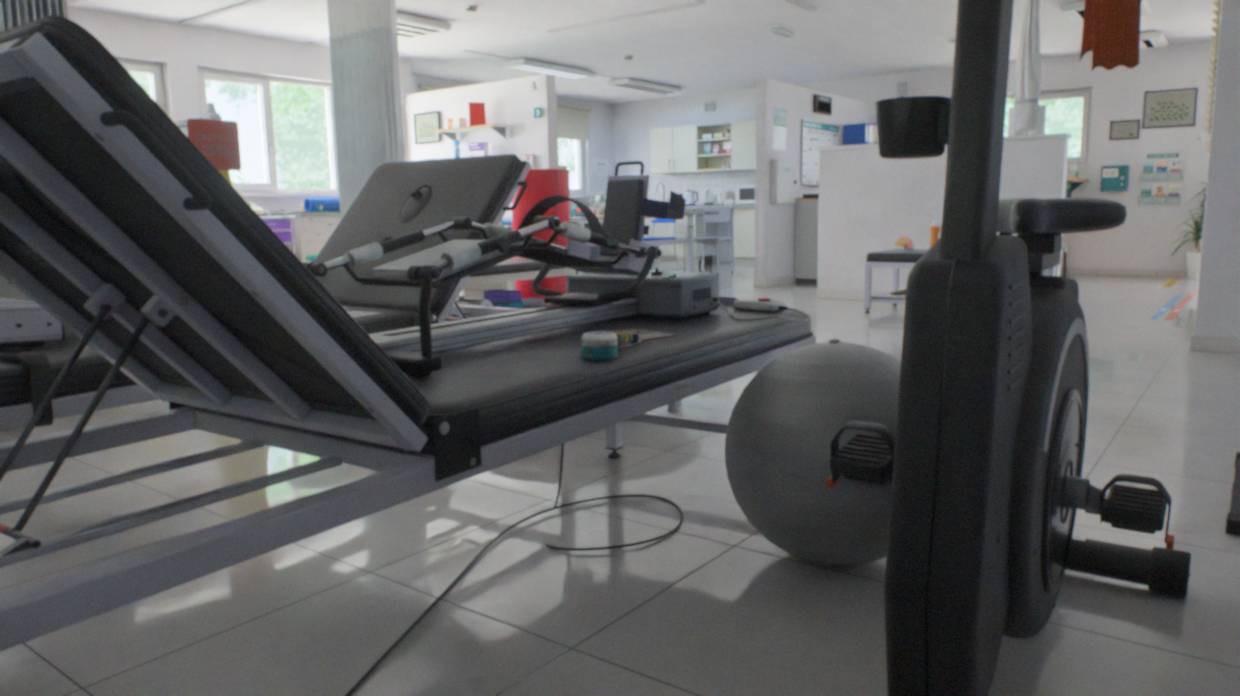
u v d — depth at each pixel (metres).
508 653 1.573
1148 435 2.975
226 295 1.092
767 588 1.826
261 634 1.656
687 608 1.741
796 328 2.277
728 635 1.626
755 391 1.871
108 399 1.792
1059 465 1.310
